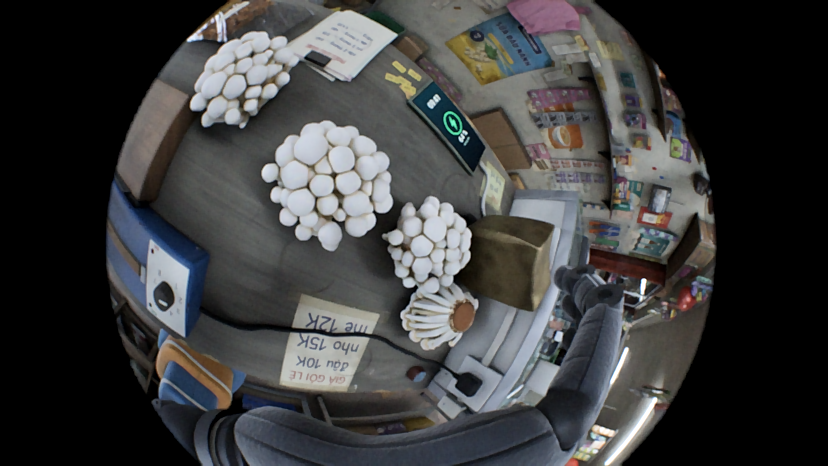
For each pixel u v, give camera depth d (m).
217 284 0.123
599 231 1.309
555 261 0.276
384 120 0.201
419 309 0.248
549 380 0.210
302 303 0.182
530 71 0.580
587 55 0.248
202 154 0.092
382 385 0.266
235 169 0.121
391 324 0.255
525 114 0.888
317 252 0.187
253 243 0.146
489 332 0.317
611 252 1.448
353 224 0.138
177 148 0.065
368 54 0.158
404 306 0.263
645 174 0.492
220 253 0.124
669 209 0.402
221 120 0.081
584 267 0.066
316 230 0.133
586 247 0.326
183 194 0.086
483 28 0.451
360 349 0.232
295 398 0.787
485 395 0.242
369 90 0.181
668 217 0.443
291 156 0.102
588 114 0.558
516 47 0.479
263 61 0.063
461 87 0.937
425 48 0.693
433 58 0.781
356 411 1.144
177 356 0.132
